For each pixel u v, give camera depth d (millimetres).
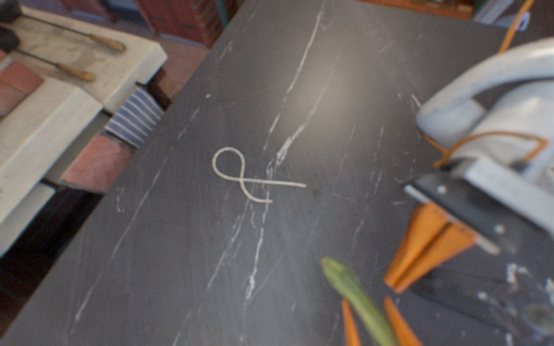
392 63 627
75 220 1249
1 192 429
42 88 497
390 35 674
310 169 507
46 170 490
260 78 633
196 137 563
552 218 161
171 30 1888
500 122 226
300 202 477
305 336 380
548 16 1816
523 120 212
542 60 209
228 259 438
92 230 479
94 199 1295
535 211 165
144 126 653
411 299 392
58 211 1159
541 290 386
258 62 661
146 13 1815
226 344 382
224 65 664
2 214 443
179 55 1890
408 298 393
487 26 665
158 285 426
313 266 424
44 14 741
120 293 425
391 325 221
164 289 423
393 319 216
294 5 765
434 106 298
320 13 738
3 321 665
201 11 1601
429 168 491
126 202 501
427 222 225
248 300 407
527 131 206
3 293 770
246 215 472
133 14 1938
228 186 502
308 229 453
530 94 222
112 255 455
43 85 501
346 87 601
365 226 448
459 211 215
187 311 406
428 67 612
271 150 534
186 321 399
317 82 614
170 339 389
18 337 405
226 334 388
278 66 649
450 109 283
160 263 443
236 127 568
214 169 522
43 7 2327
